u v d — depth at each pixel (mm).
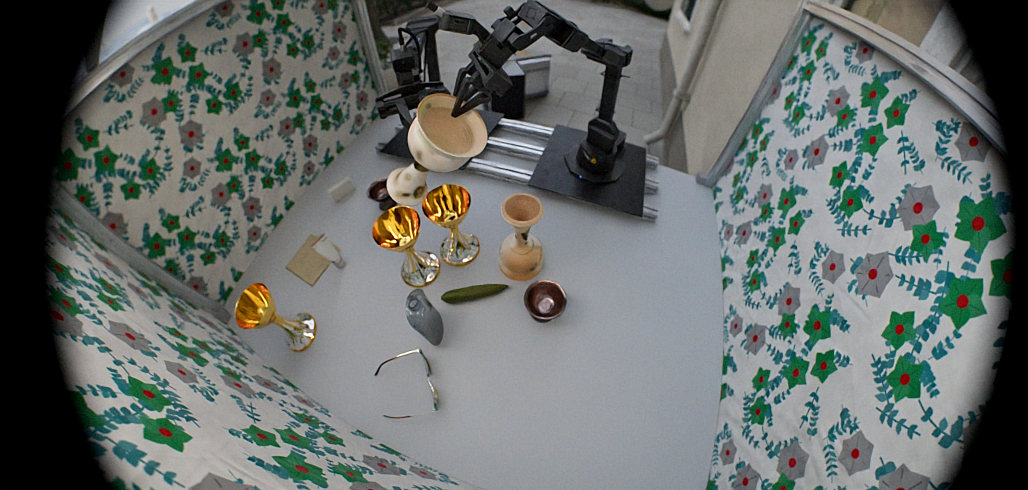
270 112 653
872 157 275
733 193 827
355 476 293
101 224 197
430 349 644
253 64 520
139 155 278
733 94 1064
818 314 366
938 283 136
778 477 295
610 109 750
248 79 527
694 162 1494
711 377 618
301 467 231
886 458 129
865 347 240
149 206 337
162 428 100
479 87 393
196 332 359
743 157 789
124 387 87
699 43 1470
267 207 759
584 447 534
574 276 773
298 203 881
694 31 1941
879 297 237
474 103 419
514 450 527
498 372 625
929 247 157
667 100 2706
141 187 304
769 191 618
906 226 201
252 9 422
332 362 597
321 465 267
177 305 381
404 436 524
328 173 970
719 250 844
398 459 456
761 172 670
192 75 351
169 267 421
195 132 424
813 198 439
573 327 693
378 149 1007
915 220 185
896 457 116
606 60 529
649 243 845
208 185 513
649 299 741
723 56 1226
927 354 130
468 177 965
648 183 937
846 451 197
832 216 376
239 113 544
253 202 696
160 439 88
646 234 864
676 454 515
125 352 119
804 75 466
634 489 475
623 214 904
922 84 143
